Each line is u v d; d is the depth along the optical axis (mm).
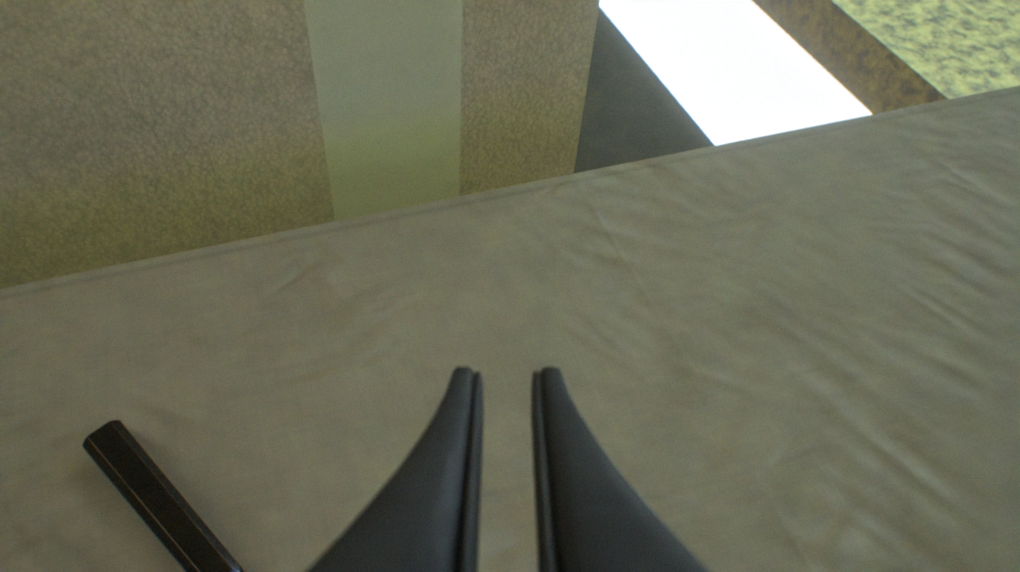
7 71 678
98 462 524
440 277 672
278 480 544
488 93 872
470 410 116
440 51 813
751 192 761
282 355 612
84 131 741
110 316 630
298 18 734
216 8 701
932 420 599
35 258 823
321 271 671
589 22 850
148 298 643
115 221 825
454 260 686
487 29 813
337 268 674
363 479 547
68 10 659
